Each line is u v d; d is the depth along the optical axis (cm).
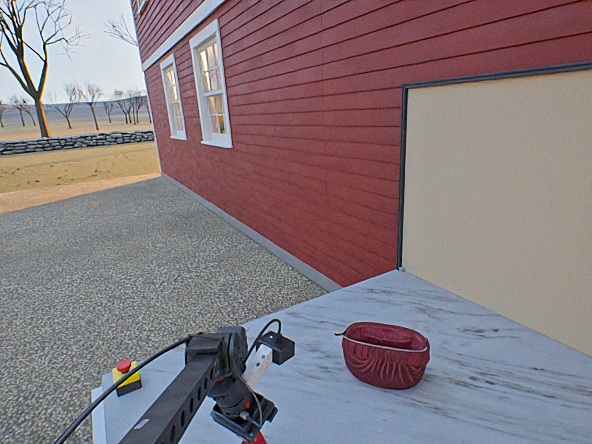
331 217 270.2
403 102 146.6
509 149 115.4
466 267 138.7
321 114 255.2
